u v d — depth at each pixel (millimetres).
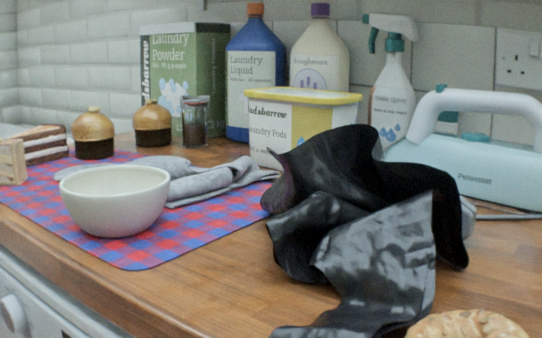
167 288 389
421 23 770
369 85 859
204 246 474
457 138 625
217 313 354
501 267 416
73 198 451
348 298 368
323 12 813
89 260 435
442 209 401
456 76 753
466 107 610
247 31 904
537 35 622
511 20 674
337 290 369
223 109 1020
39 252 469
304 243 440
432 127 652
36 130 788
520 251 448
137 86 1269
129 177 557
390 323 312
